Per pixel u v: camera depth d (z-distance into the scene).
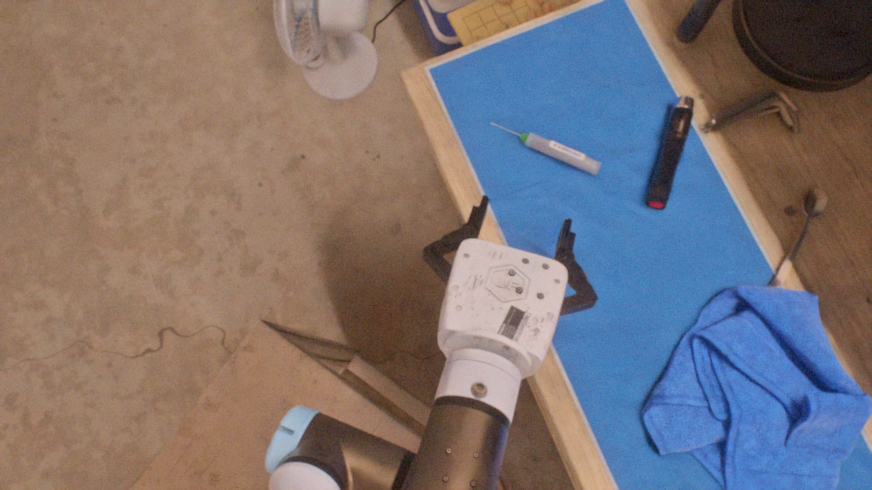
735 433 0.567
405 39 1.638
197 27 1.660
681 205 0.645
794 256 0.619
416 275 1.500
